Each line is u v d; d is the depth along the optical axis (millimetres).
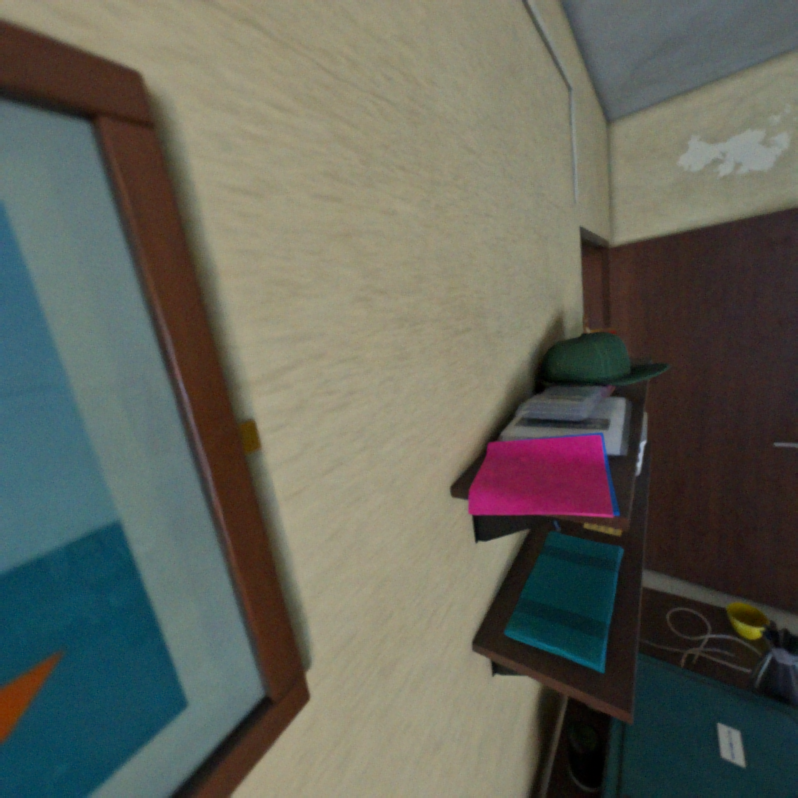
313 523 330
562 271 1139
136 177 201
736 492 1972
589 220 1550
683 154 1889
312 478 329
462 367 575
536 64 902
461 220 570
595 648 552
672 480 2162
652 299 1992
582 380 787
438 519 514
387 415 419
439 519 517
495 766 693
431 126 496
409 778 457
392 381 426
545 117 971
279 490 301
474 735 615
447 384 535
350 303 369
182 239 221
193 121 245
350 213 368
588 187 1527
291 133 310
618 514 412
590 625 591
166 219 213
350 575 370
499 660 578
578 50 1341
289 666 285
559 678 527
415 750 468
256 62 283
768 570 1969
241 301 273
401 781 443
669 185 1952
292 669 287
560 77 1110
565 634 583
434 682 507
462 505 576
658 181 1973
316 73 332
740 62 1630
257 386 284
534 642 581
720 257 1766
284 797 306
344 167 361
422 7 477
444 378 527
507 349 740
